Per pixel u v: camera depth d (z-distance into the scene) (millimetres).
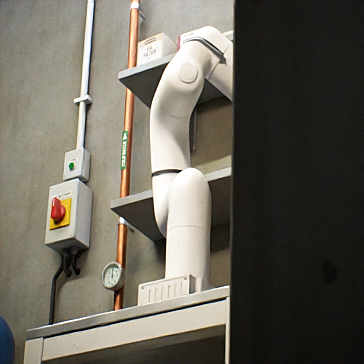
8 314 3090
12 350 2887
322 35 436
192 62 2107
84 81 3244
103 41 3299
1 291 3136
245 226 421
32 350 1857
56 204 3000
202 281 1888
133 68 2908
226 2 3101
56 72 3354
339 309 387
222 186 2660
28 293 3081
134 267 2921
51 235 3011
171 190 2016
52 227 3014
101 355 1811
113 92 3199
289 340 393
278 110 433
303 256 403
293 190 416
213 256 2803
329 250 398
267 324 400
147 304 1772
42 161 3244
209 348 1887
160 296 1885
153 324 1754
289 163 421
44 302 3038
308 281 398
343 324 384
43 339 1857
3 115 3406
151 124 2189
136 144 3078
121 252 2883
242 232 421
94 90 3242
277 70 441
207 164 2923
